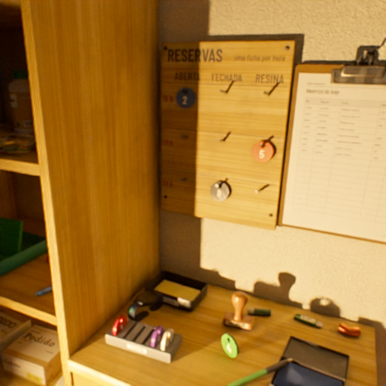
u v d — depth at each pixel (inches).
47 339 35.81
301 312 30.90
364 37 24.10
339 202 27.17
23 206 42.07
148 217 32.83
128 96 27.13
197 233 33.87
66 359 25.41
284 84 26.11
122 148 27.44
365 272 28.49
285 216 29.17
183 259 35.39
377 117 24.57
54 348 34.67
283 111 26.67
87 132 23.55
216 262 33.92
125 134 27.52
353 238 27.53
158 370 24.41
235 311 28.63
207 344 26.90
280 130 27.14
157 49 29.88
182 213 32.81
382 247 27.43
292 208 28.76
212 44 27.41
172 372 24.28
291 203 28.68
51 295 27.62
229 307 31.29
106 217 26.90
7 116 39.02
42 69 19.48
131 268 31.42
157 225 34.71
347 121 25.39
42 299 27.11
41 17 18.92
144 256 33.26
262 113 27.33
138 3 26.51
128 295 31.65
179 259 35.59
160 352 25.01
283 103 26.51
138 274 32.73
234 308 31.18
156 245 35.16
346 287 29.46
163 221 35.08
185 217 33.91
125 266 30.45
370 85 24.20
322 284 30.23
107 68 24.41
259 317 30.10
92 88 23.35
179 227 34.51
